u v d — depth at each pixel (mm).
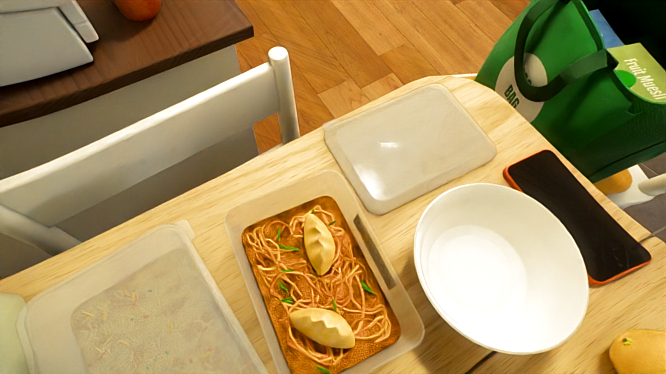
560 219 402
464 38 1592
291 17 1591
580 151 588
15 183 351
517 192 356
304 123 1355
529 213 360
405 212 406
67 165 364
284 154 431
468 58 1542
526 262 369
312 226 350
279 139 1319
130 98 529
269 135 1324
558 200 412
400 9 1651
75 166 369
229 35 524
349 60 1502
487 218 381
